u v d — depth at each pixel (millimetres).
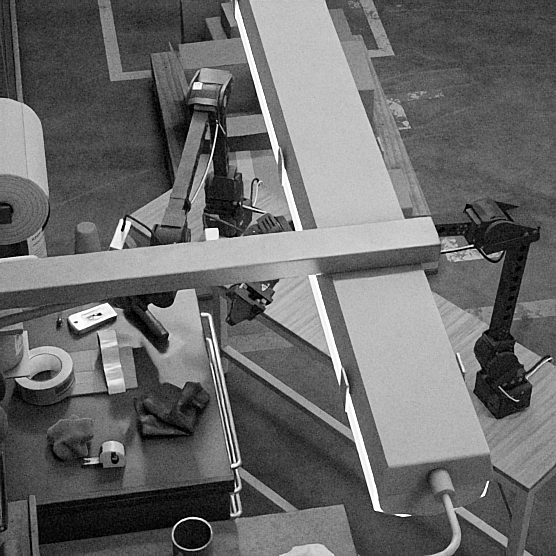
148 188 5240
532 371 3485
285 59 1627
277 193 4776
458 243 5043
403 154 5164
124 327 3337
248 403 4491
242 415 4454
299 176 1485
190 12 5586
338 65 1620
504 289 3177
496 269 4948
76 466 3038
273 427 4421
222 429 3121
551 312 4798
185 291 3426
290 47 1644
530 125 5539
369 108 5151
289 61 1624
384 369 1283
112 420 3131
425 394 1261
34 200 2918
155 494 2985
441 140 5465
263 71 1638
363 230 1383
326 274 1384
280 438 4389
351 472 4297
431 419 1241
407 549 4097
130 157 5369
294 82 1595
